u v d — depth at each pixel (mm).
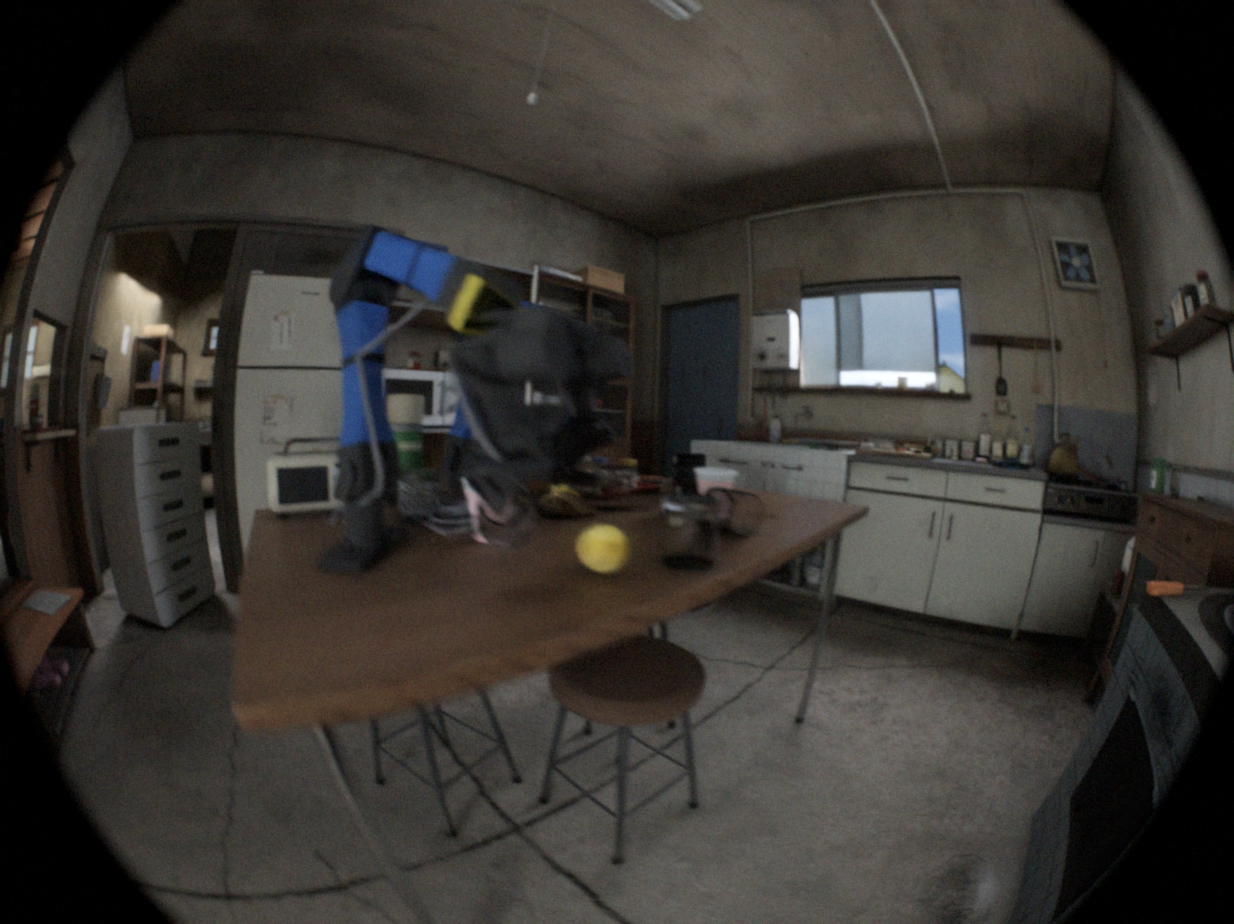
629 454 2969
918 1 549
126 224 798
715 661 1560
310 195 1646
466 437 883
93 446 1103
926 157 1592
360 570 460
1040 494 1261
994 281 1697
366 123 1580
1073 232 1184
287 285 1240
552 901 513
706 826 740
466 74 1369
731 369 3268
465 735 1038
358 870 466
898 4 620
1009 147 1131
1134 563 621
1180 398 548
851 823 664
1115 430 1180
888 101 1261
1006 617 1348
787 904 468
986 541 1463
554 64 1372
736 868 598
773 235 2768
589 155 2233
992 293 1722
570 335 701
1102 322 1169
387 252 467
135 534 924
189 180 1056
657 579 526
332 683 238
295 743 789
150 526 1004
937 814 589
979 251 1730
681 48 1241
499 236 2538
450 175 2216
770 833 691
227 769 562
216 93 771
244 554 1213
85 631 544
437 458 2446
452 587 457
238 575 1596
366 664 274
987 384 1827
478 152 2117
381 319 532
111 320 1170
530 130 1933
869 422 2405
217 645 1086
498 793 825
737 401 3245
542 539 687
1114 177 633
